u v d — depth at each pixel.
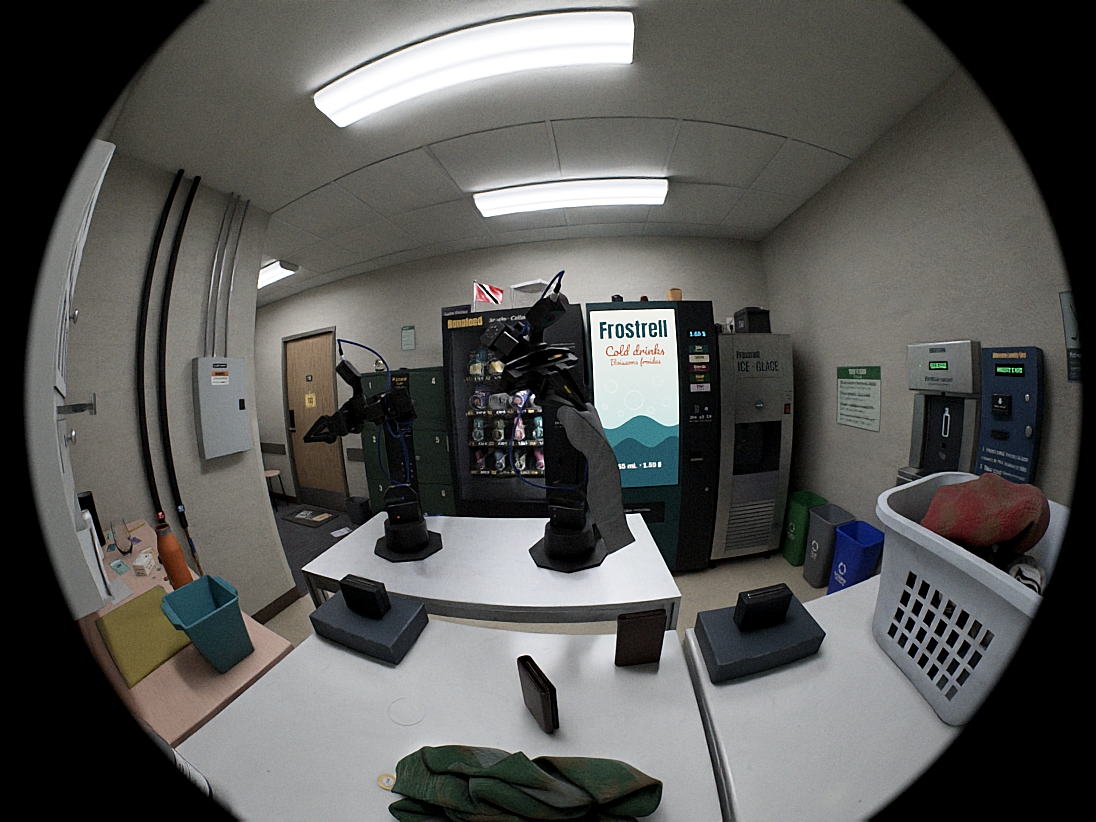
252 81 0.413
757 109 0.906
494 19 0.560
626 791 0.145
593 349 1.928
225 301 1.188
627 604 0.593
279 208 1.390
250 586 1.158
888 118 0.523
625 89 0.952
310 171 1.174
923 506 0.324
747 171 1.446
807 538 1.690
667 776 0.182
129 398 0.570
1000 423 0.316
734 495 1.913
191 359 0.982
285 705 0.215
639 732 0.267
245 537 1.236
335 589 0.631
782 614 0.375
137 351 0.613
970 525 0.141
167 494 0.756
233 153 0.735
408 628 0.451
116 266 0.374
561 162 1.546
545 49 0.689
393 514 0.825
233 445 1.203
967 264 0.459
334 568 0.675
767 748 0.173
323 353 3.076
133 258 0.477
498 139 1.302
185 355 0.939
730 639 0.373
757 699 0.268
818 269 1.684
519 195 1.806
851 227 1.232
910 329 0.936
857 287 1.318
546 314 0.459
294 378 3.155
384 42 0.551
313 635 0.406
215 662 0.203
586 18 0.549
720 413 1.907
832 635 0.327
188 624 0.227
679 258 2.567
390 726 0.256
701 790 0.144
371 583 0.481
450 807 0.117
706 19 0.483
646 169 1.592
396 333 2.905
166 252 0.693
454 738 0.259
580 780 0.163
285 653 0.351
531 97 1.013
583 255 2.664
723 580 1.815
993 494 0.124
